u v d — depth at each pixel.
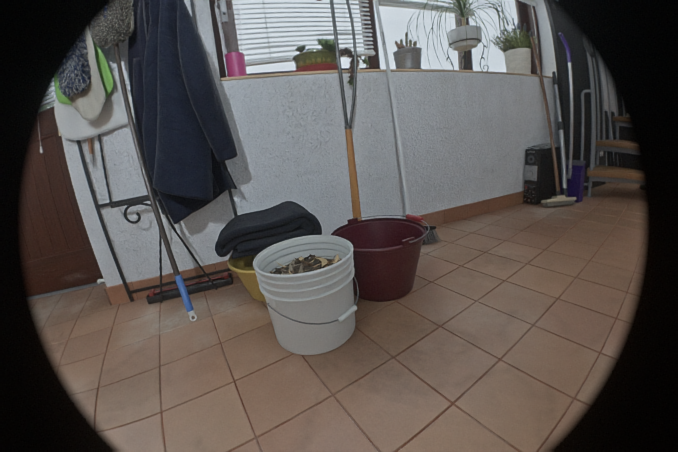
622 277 0.876
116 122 1.043
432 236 1.458
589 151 2.029
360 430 0.550
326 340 0.781
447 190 1.722
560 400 0.512
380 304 0.996
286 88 1.270
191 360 0.812
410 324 0.868
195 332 0.955
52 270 1.369
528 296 0.904
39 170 1.245
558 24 1.694
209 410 0.629
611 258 1.025
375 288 0.982
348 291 0.805
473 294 0.974
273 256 0.933
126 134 1.089
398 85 1.452
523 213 1.756
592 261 1.040
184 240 1.271
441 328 0.827
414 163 1.595
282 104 1.281
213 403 0.650
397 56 1.569
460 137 1.665
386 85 1.430
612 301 0.771
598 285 0.874
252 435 0.558
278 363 0.772
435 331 0.819
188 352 0.850
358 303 1.020
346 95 1.372
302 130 1.340
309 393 0.660
